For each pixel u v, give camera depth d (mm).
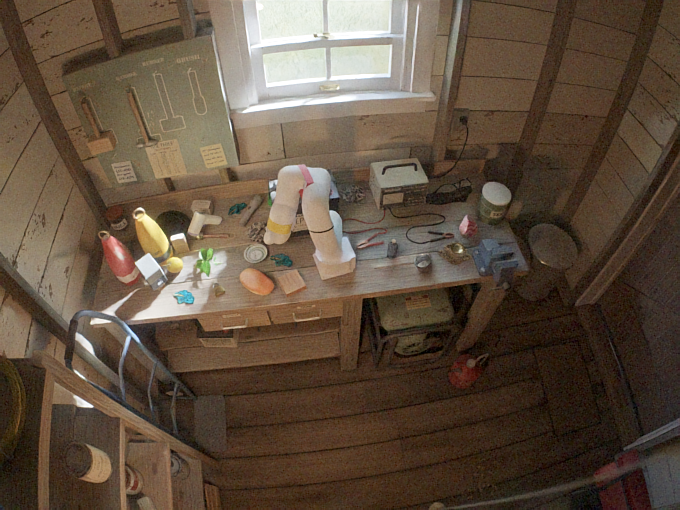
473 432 2047
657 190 1535
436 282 1582
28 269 1243
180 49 1236
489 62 1523
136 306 1556
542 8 1277
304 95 1646
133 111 1366
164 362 2064
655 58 1279
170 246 1665
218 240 1737
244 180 1823
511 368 2250
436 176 1927
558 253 2181
